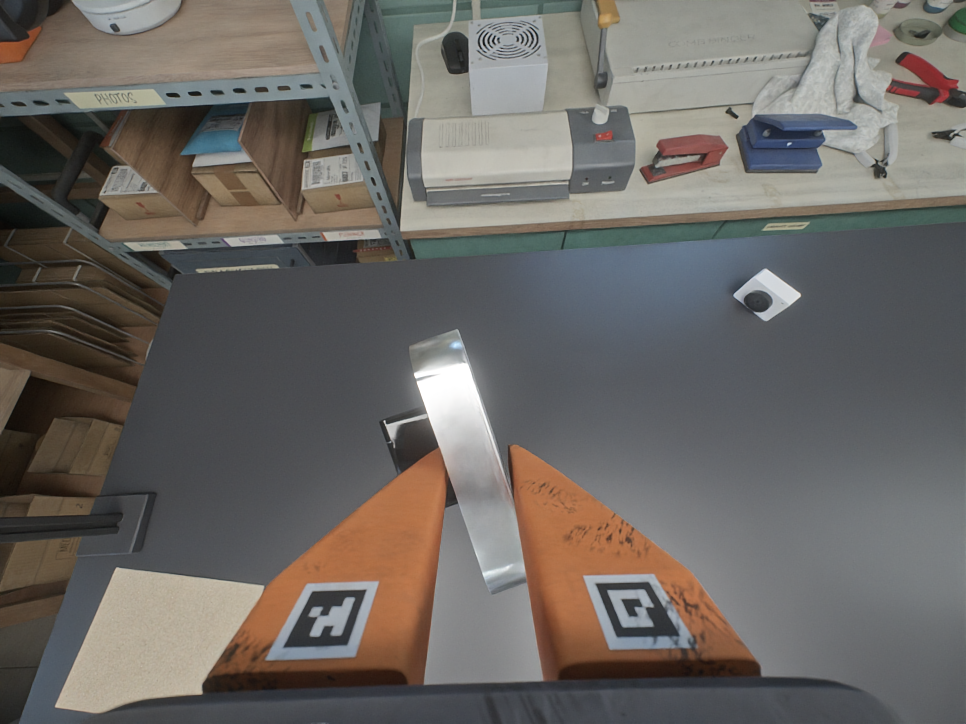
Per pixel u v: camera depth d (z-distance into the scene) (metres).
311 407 0.431
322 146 0.890
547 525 0.110
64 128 1.005
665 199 0.604
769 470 0.380
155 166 0.797
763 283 0.418
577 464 0.391
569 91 0.721
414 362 0.146
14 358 0.877
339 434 0.417
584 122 0.578
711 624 0.077
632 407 0.412
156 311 1.285
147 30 0.618
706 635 0.074
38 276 1.217
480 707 0.057
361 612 0.080
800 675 0.316
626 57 0.640
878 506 0.362
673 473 0.383
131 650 0.347
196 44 0.596
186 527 0.388
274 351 0.463
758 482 0.376
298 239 0.915
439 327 0.464
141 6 0.590
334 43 0.579
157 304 1.368
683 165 0.620
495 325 0.461
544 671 0.085
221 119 0.840
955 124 0.633
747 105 0.679
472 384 0.145
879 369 0.414
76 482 1.129
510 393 0.426
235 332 0.476
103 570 0.376
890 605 0.332
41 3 0.411
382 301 0.483
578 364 0.435
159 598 0.361
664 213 0.593
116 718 0.058
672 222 0.609
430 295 0.483
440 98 0.733
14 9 0.407
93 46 0.607
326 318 0.477
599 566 0.092
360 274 0.502
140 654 0.343
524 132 0.579
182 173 0.867
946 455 0.377
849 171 0.606
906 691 0.310
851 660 0.319
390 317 0.473
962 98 0.642
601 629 0.076
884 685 0.312
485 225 0.603
